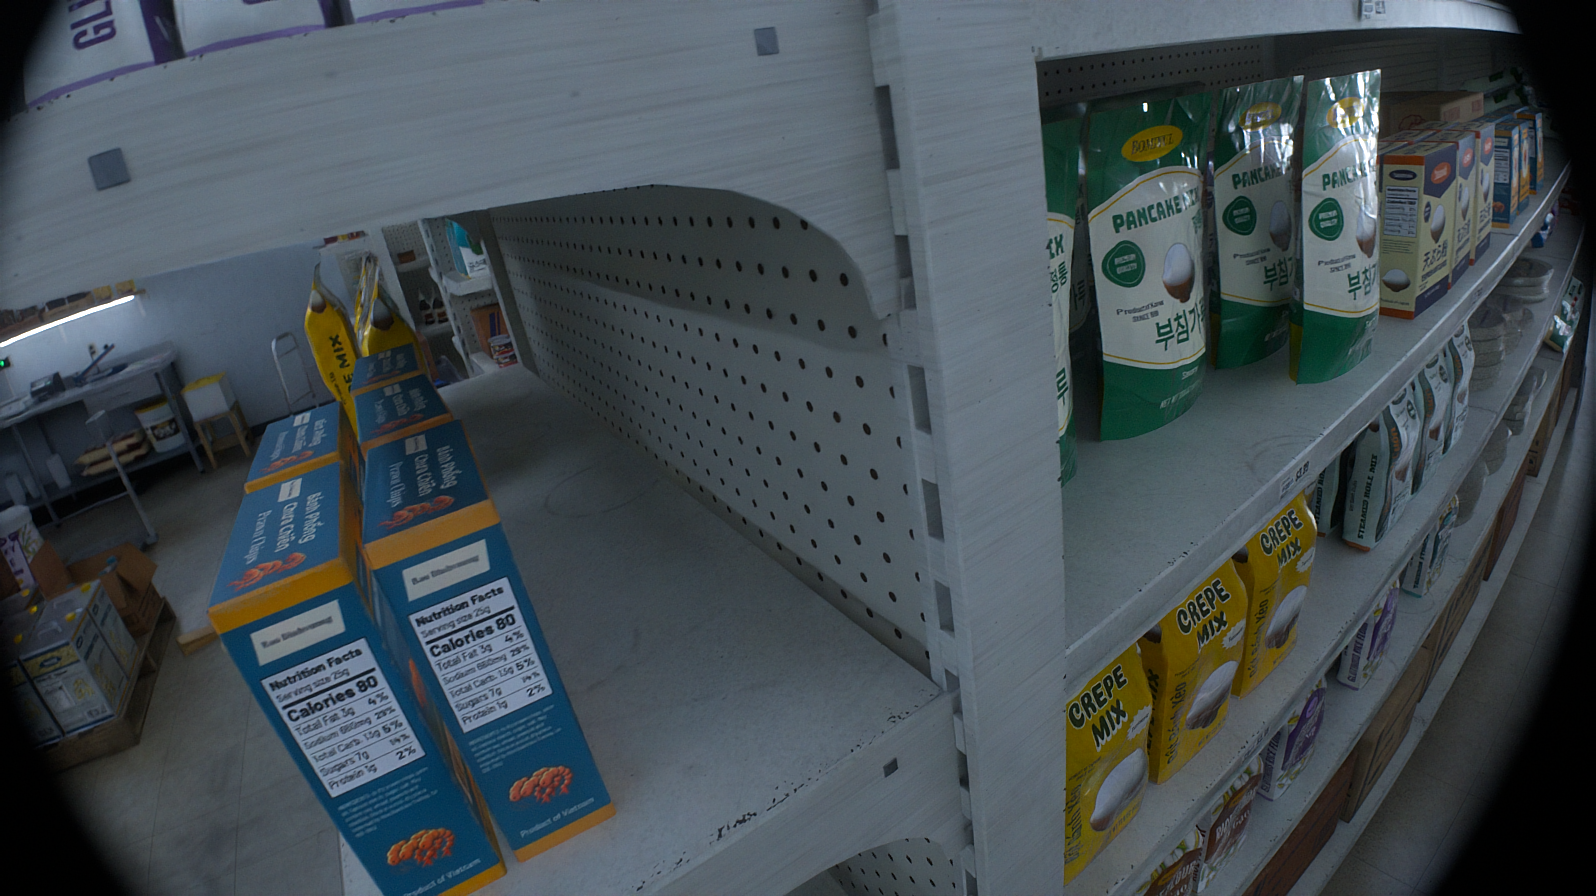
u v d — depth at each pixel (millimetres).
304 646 220
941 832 357
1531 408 1534
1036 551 317
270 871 1669
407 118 170
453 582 243
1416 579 1105
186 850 1740
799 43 222
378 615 245
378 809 243
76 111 131
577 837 291
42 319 4545
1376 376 634
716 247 426
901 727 320
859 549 402
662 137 205
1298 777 881
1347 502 839
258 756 2101
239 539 249
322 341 796
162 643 2802
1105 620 425
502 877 276
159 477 5166
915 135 233
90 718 2110
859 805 316
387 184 171
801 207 235
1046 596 329
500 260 1027
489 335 2434
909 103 230
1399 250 725
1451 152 713
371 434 339
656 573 473
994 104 248
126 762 2112
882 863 548
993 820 352
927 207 242
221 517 4121
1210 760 632
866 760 312
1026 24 249
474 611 248
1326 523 871
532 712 268
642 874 270
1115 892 544
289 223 161
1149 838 576
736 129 217
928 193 241
